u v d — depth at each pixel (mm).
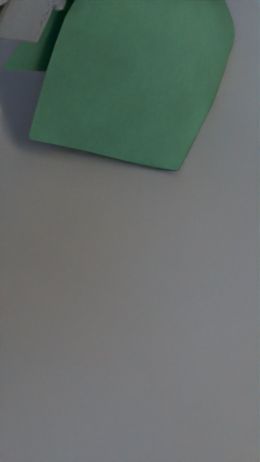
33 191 766
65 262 747
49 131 750
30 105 789
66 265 746
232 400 712
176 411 711
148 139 756
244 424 707
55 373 721
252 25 807
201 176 767
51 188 766
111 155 760
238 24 808
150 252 748
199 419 708
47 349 727
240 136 777
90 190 765
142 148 758
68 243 752
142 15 717
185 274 742
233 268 743
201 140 776
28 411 713
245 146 774
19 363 724
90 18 704
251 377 717
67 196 764
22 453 703
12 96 792
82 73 728
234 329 728
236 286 739
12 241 753
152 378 718
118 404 713
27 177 769
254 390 714
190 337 727
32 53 721
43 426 709
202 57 754
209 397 713
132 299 737
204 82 759
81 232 754
